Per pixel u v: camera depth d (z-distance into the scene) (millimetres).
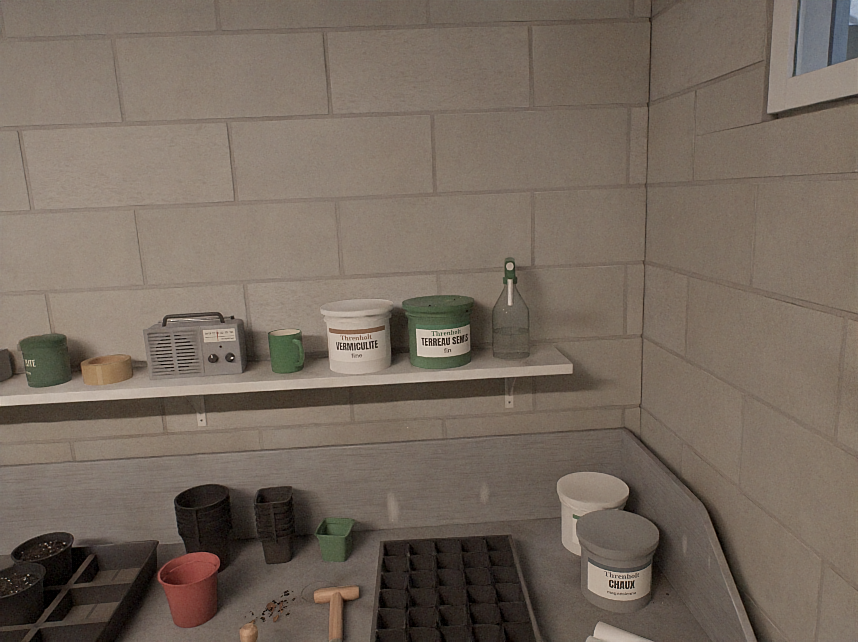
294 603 1421
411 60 1522
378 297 1632
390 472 1688
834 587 975
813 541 1020
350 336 1464
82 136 1514
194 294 1604
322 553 1575
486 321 1661
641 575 1332
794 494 1064
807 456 1024
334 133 1545
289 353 1498
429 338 1480
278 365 1504
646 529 1383
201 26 1481
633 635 1211
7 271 1567
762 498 1161
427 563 1491
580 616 1336
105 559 1575
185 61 1494
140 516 1673
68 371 1523
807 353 1010
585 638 1270
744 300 1186
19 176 1524
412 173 1575
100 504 1660
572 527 1559
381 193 1580
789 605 1094
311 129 1541
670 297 1508
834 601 976
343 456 1672
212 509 1504
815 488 1008
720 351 1286
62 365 1504
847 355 920
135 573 1557
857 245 888
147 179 1542
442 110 1552
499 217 1609
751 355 1172
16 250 1558
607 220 1626
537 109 1564
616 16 1528
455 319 1478
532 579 1471
